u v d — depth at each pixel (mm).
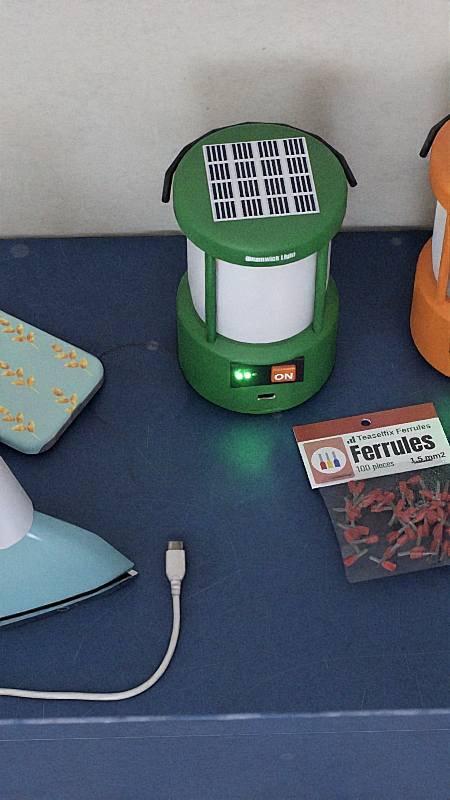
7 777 1019
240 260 953
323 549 1006
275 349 1019
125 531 1013
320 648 968
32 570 951
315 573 996
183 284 1050
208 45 1031
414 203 1139
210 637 972
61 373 1065
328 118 1079
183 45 1031
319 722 950
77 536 953
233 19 1016
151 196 1128
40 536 944
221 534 1012
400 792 1048
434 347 1065
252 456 1044
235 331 1014
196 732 956
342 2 1009
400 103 1071
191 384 1068
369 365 1084
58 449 1047
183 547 1007
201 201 960
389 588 990
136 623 977
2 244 1144
